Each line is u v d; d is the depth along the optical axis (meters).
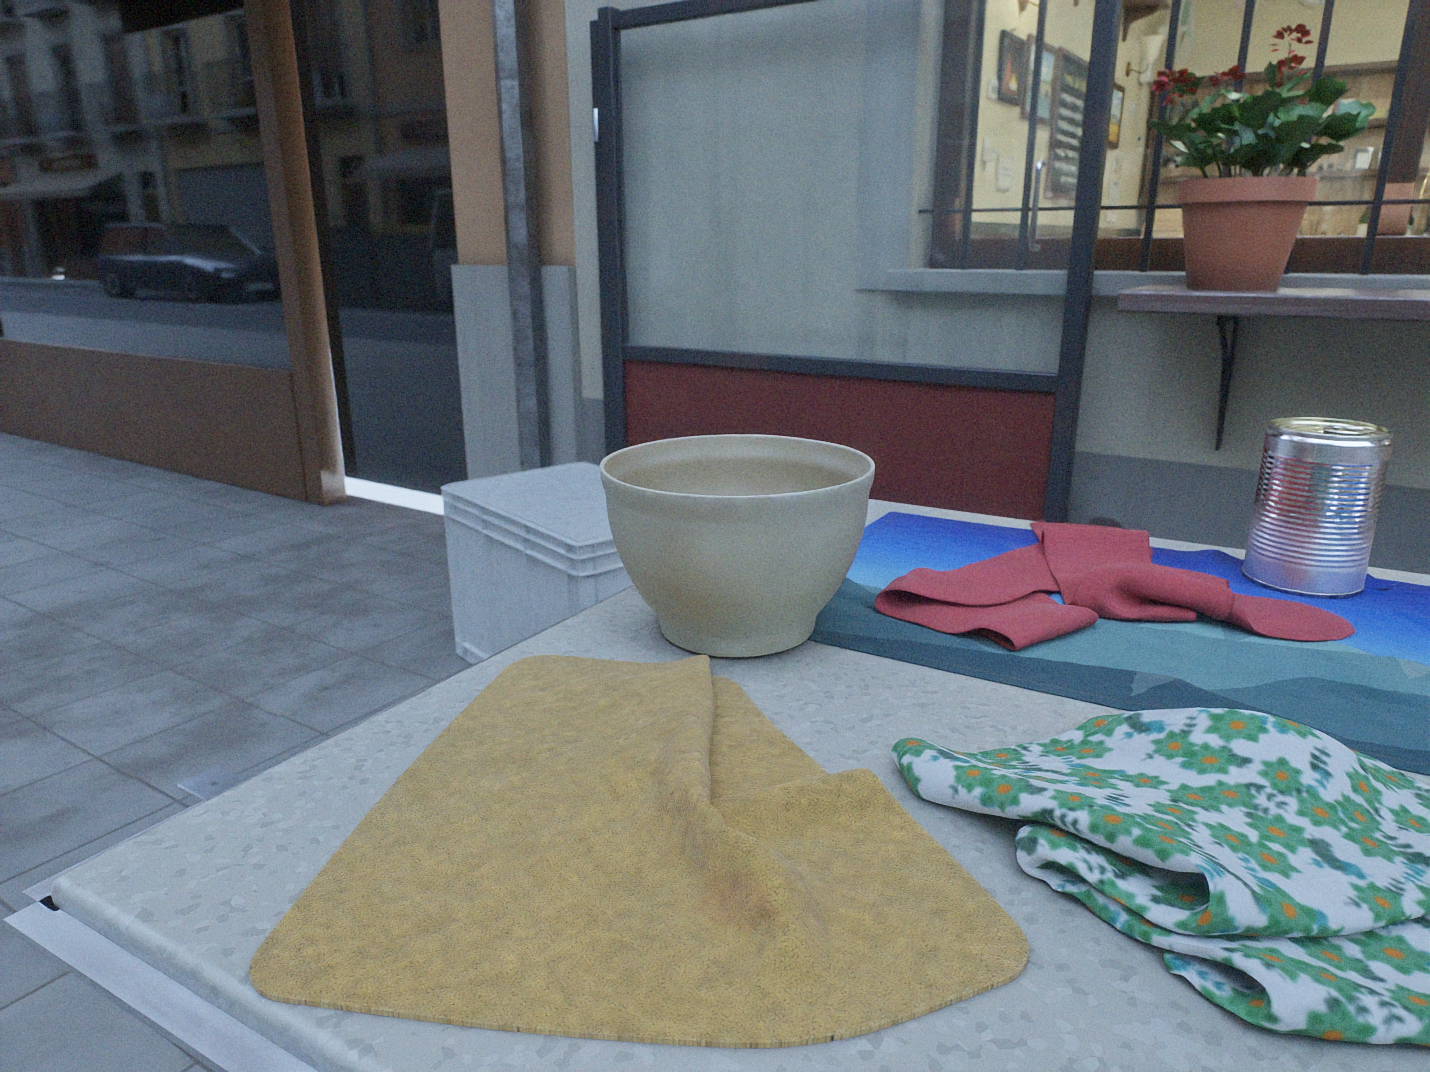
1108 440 1.953
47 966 1.350
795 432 2.263
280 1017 0.305
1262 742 0.416
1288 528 0.654
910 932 0.337
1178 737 0.435
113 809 1.724
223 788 1.781
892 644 0.581
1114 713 0.498
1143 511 1.947
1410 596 0.657
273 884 0.367
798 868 0.370
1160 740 0.438
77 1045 1.217
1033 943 0.335
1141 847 0.337
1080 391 1.902
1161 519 1.931
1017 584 0.669
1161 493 1.919
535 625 2.028
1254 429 1.804
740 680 0.536
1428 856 0.367
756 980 0.313
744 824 0.391
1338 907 0.331
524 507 2.066
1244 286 1.553
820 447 0.626
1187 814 0.371
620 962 0.323
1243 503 1.843
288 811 0.414
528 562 1.986
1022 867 0.366
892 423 2.122
